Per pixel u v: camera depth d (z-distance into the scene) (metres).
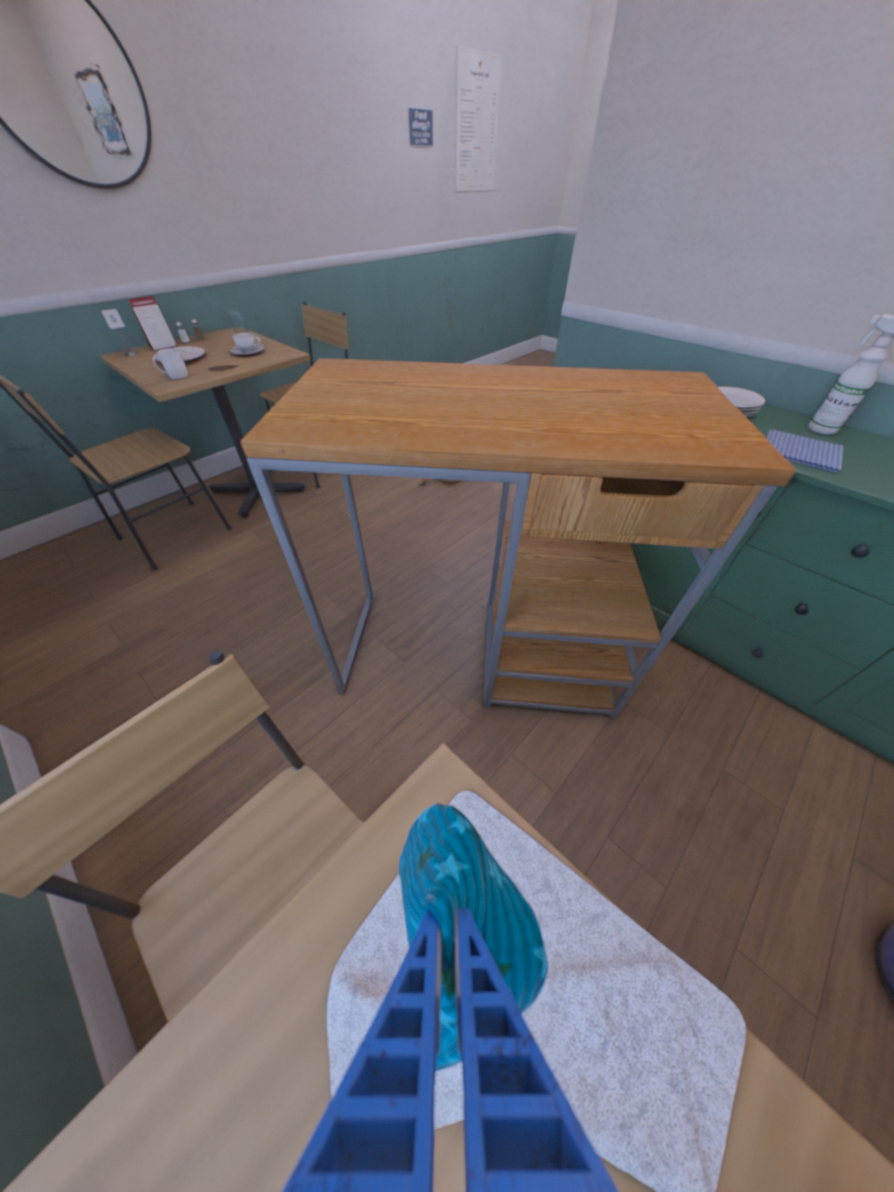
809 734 1.402
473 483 2.501
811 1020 0.933
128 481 2.026
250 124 1.871
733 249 1.223
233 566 1.982
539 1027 0.409
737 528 0.814
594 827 1.204
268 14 1.739
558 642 1.355
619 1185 0.354
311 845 0.777
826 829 1.202
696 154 1.172
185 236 1.905
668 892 1.097
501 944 0.143
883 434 1.213
